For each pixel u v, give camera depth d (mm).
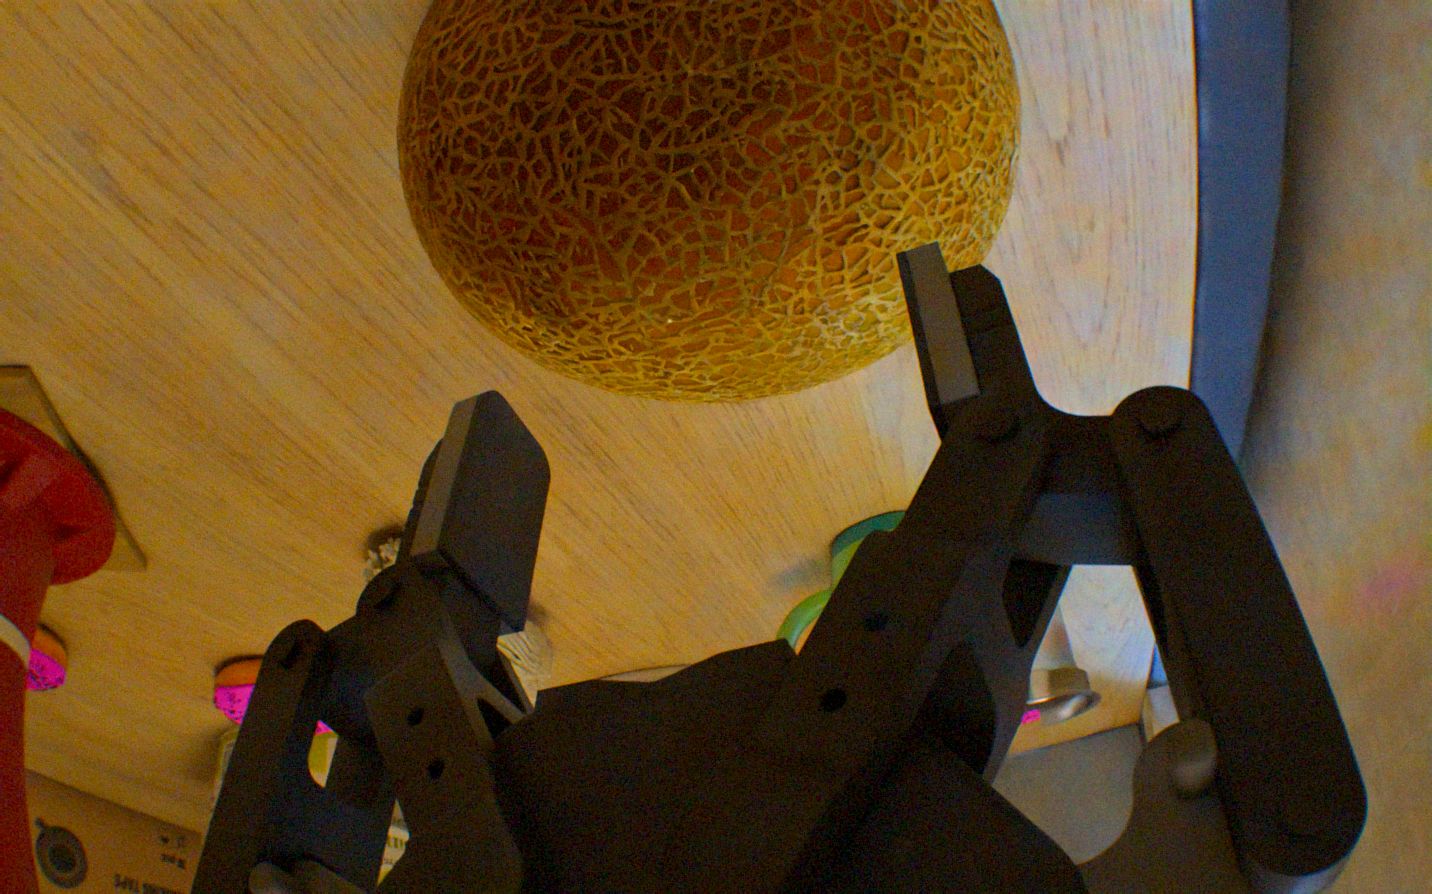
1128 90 304
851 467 502
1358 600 390
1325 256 342
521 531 164
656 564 576
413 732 110
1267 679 76
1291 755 70
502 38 175
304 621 142
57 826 981
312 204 324
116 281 341
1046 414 109
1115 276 388
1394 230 269
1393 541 335
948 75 172
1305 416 422
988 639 102
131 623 608
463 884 89
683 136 167
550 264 187
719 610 638
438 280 365
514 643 544
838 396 449
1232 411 485
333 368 402
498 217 186
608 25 166
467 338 395
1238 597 82
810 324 191
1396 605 341
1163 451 98
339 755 148
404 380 414
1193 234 367
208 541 518
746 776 86
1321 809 64
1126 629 755
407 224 338
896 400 455
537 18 170
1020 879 76
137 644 639
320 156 307
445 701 111
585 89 168
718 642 684
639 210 174
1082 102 309
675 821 95
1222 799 76
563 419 447
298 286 358
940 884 79
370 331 385
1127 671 855
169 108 278
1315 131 309
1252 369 452
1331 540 418
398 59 278
